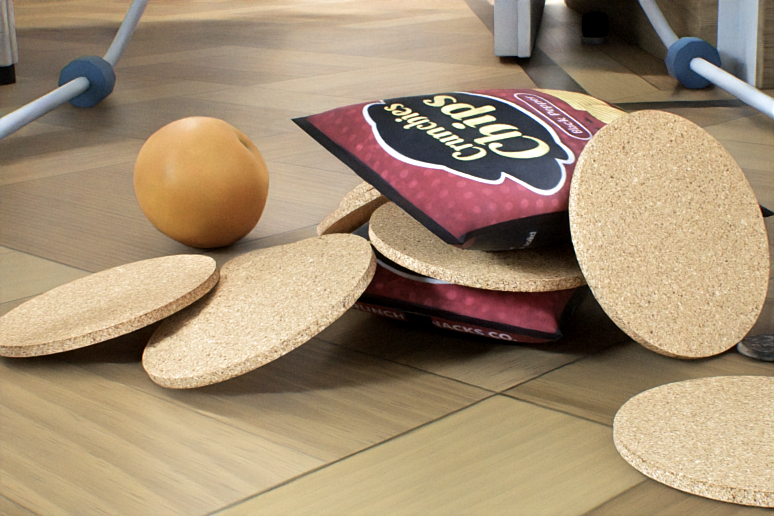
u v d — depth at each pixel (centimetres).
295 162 94.5
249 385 50.8
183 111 119.8
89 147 103.0
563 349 53.8
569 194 51.0
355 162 53.1
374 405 48.4
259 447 45.0
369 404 48.5
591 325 56.7
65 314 56.1
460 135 52.8
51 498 41.5
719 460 41.5
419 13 216.3
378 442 45.1
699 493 40.2
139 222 77.8
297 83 136.2
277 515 39.9
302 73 144.1
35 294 63.8
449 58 153.7
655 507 39.7
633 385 49.6
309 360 53.4
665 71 136.7
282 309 50.9
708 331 52.2
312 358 53.6
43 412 48.7
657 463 41.4
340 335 56.4
